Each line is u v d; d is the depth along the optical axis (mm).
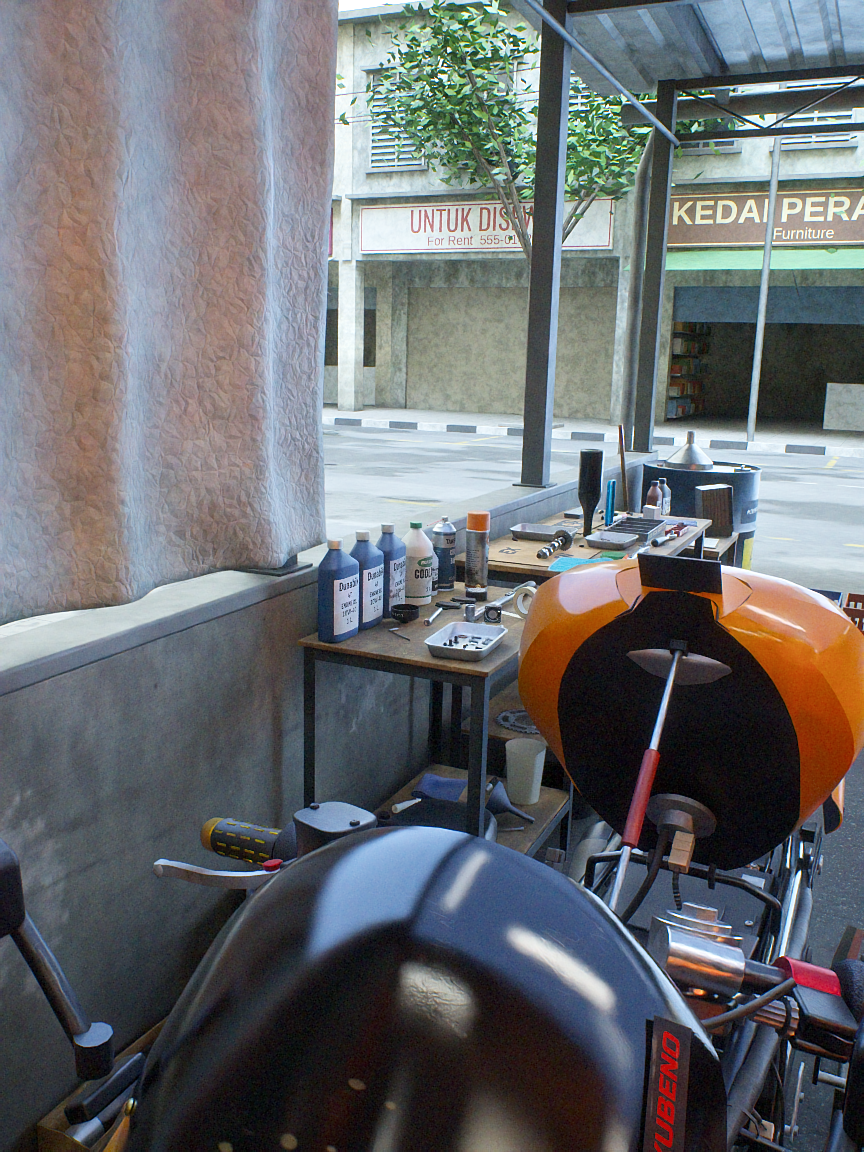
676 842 1113
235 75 1854
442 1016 463
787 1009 601
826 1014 596
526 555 3061
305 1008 486
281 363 2153
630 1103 452
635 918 1185
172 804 1974
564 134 3685
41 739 1639
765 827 1095
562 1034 461
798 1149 1822
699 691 1039
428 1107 443
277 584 2219
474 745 2121
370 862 535
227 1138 465
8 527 1599
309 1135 447
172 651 1920
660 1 3435
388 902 505
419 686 2993
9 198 1545
